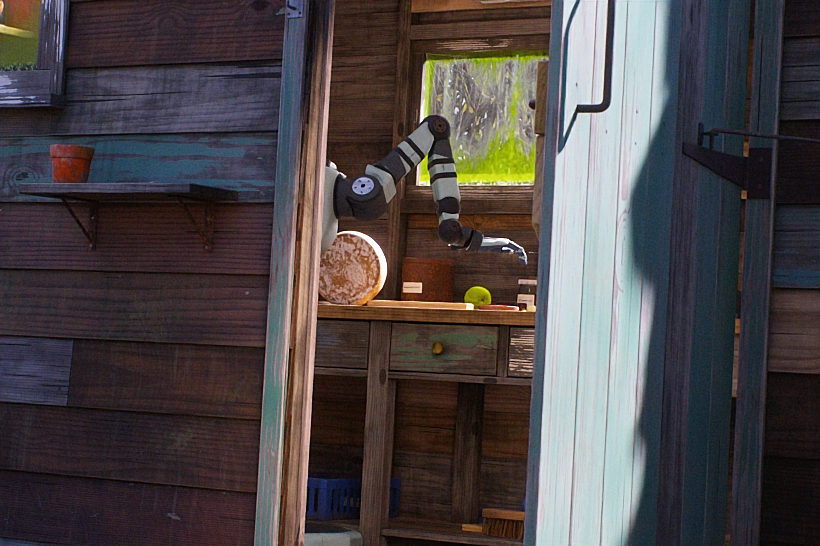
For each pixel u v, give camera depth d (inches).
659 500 128.52
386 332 244.24
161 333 170.39
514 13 265.07
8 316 179.57
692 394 134.23
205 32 170.28
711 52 135.78
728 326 141.42
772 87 142.79
